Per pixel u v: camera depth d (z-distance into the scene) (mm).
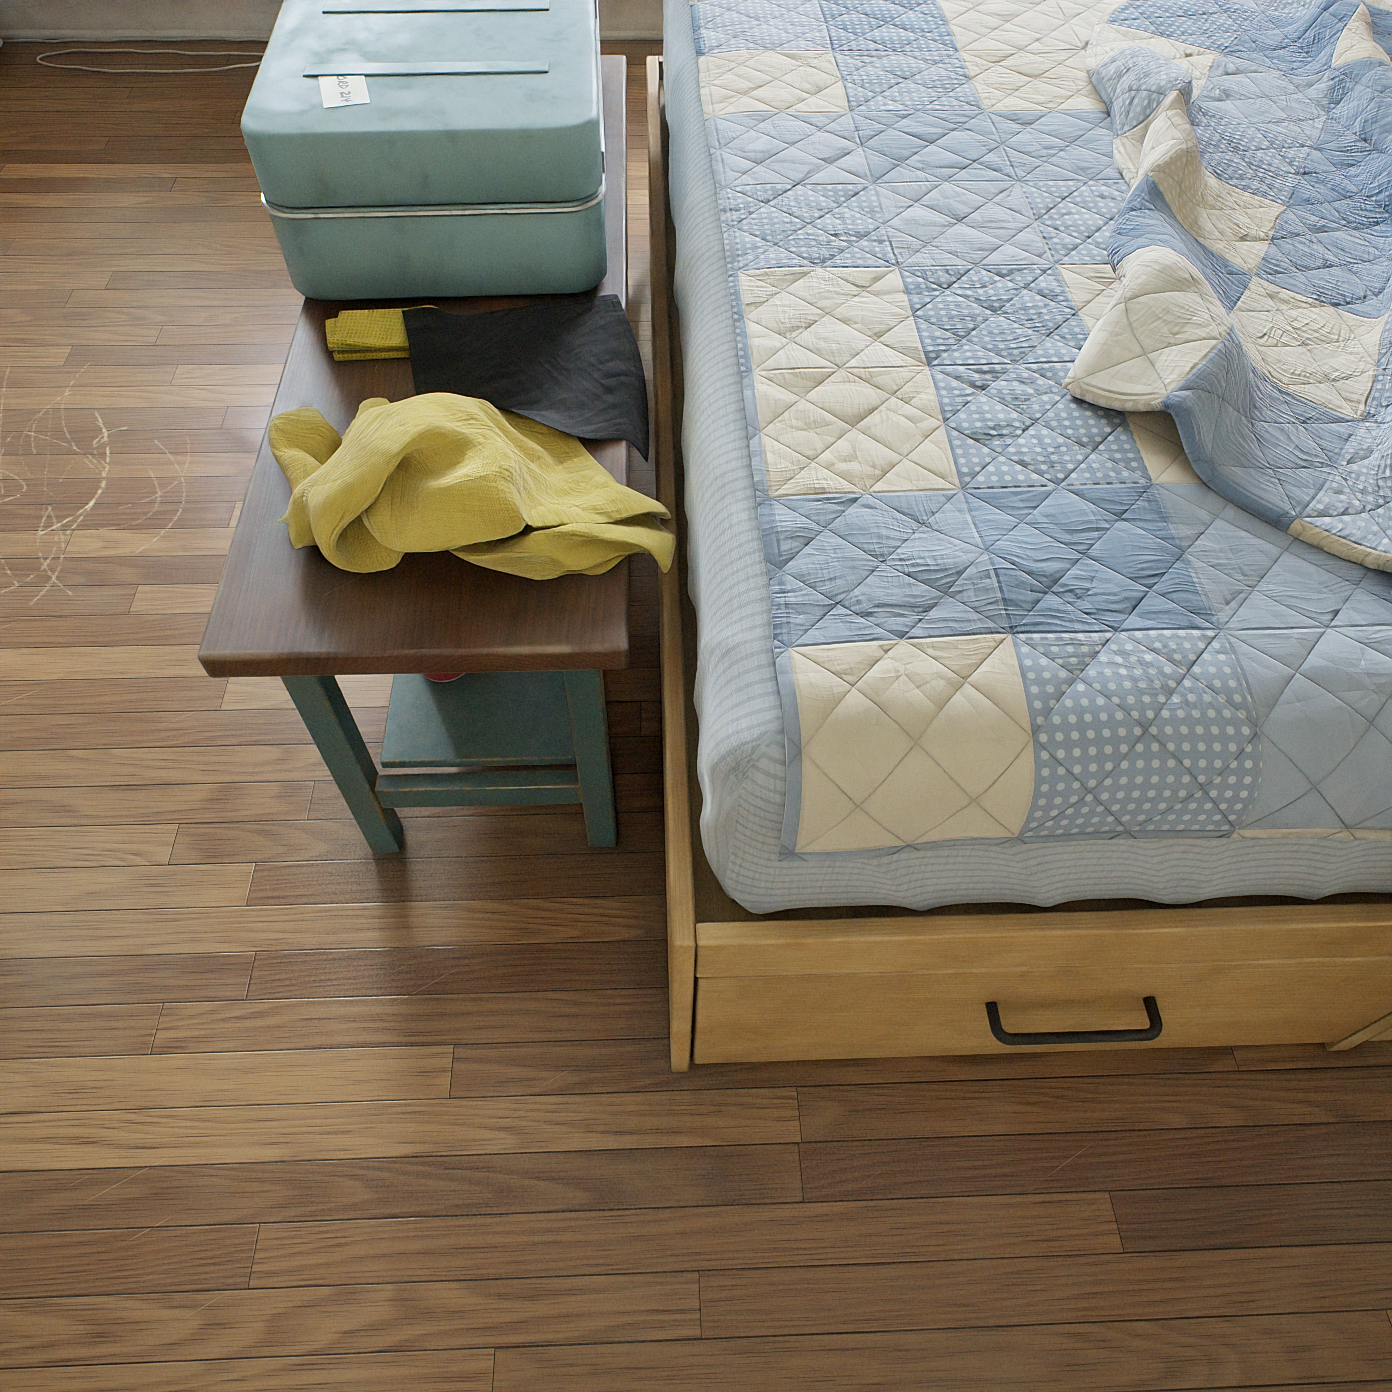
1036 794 687
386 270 1095
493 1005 1149
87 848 1252
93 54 2452
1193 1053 1131
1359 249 1001
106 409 1717
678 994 903
